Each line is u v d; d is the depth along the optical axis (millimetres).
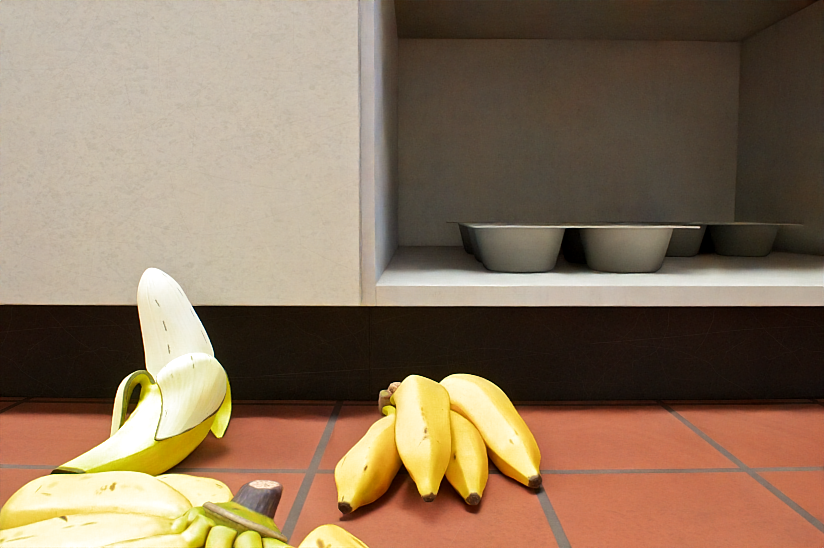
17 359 587
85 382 588
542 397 588
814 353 582
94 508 259
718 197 1163
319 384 587
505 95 1147
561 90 1146
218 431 493
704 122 1150
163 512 258
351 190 490
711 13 976
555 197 1165
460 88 1146
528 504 376
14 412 545
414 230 1172
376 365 585
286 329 583
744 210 1128
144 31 479
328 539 229
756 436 489
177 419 412
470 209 1168
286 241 495
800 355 583
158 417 412
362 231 514
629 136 1153
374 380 587
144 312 433
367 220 513
